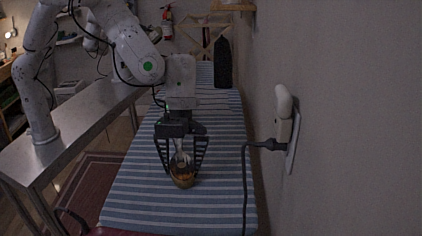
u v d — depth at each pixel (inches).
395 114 5.35
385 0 5.14
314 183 11.69
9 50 94.53
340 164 8.85
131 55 20.57
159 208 22.50
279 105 14.41
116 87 45.81
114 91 44.17
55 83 99.05
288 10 15.60
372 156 6.52
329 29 9.45
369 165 6.67
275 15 19.72
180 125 21.38
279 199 19.35
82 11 88.28
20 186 23.26
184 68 23.34
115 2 21.44
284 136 15.31
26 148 28.69
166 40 94.59
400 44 4.85
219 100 41.81
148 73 21.02
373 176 6.37
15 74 24.29
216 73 44.66
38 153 27.80
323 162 10.66
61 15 81.00
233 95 43.41
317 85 11.44
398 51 4.99
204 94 44.04
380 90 6.07
